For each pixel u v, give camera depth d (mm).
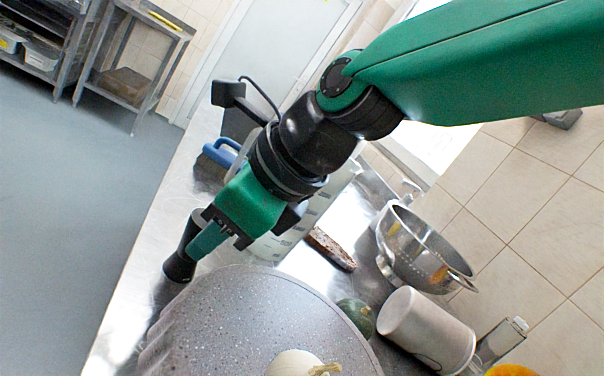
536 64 111
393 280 686
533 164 823
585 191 672
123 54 2447
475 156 1022
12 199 1128
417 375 437
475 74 127
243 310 286
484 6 120
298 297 356
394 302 488
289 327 303
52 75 1855
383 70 158
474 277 634
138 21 2348
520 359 638
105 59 2367
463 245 917
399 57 151
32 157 1383
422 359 445
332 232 729
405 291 479
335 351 311
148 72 2568
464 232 935
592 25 89
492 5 118
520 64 114
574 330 575
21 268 943
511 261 765
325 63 2852
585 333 556
